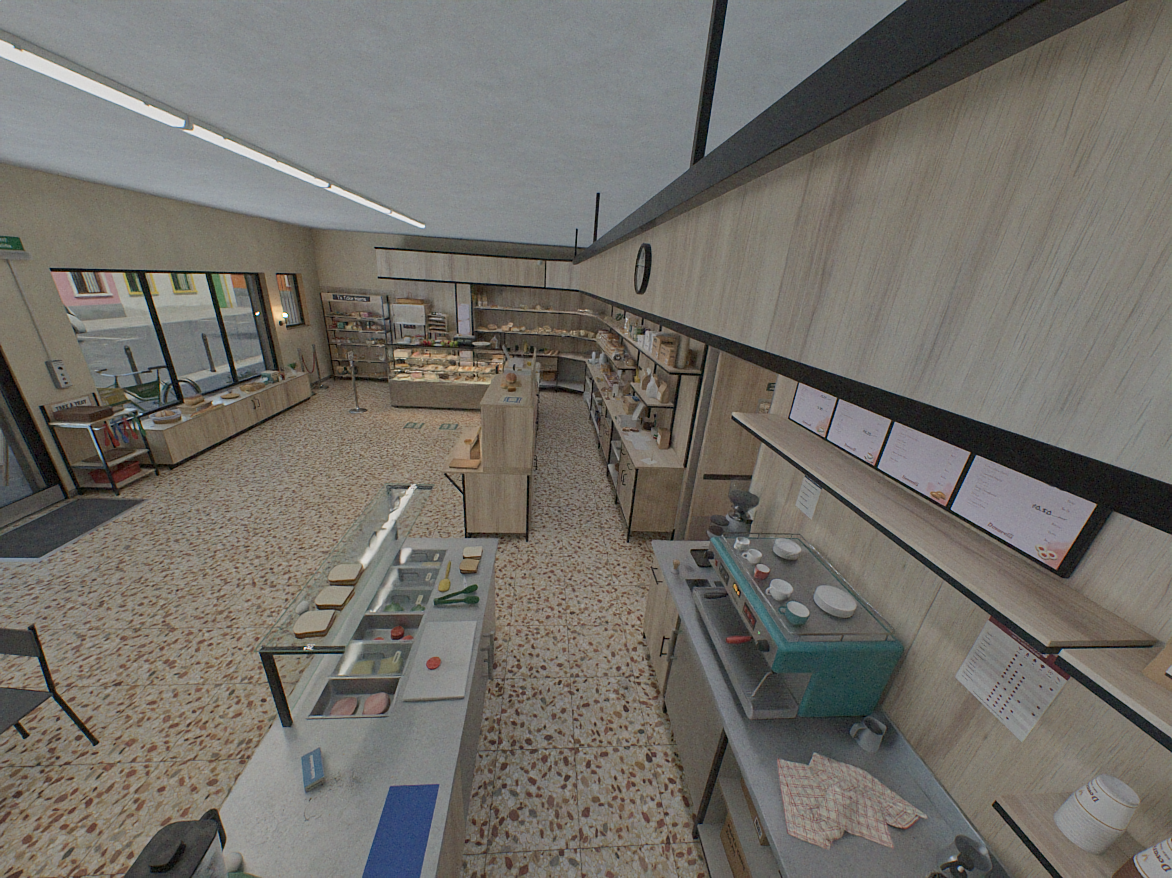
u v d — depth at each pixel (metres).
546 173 2.833
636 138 2.041
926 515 1.407
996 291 0.589
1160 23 0.438
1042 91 0.541
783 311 1.114
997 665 1.250
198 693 2.516
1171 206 0.426
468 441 4.414
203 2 1.177
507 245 9.021
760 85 1.439
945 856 1.254
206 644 2.837
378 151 2.567
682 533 4.186
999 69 0.594
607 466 5.628
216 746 2.250
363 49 1.374
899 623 1.595
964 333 0.632
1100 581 1.030
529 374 5.240
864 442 1.765
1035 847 0.945
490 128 2.036
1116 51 0.471
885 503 1.472
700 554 2.681
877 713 1.664
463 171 2.929
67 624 2.919
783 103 0.654
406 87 1.640
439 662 1.801
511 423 3.667
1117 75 0.470
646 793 2.167
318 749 1.441
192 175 3.728
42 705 2.394
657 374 5.093
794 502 2.275
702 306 1.691
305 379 7.826
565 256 9.185
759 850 1.588
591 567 3.855
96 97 1.968
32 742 2.213
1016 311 0.563
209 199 5.217
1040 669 1.143
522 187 3.324
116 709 2.399
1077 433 0.495
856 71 0.498
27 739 2.225
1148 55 0.446
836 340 0.908
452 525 4.356
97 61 1.590
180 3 1.189
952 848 1.240
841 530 1.916
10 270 3.831
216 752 2.222
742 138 0.790
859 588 1.798
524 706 2.566
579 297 9.520
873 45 0.473
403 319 9.045
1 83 1.873
